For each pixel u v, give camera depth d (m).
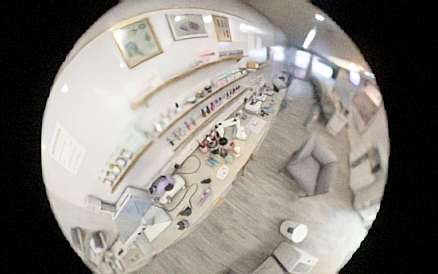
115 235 0.418
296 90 2.906
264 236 0.926
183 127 0.734
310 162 0.938
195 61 0.472
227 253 0.876
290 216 0.976
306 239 0.592
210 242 1.034
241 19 0.341
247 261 0.716
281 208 1.105
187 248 0.989
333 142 1.305
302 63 2.850
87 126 0.171
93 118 0.192
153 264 0.677
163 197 0.633
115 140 0.349
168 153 0.739
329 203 0.734
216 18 0.264
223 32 0.401
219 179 0.762
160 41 0.237
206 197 0.686
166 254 0.892
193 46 0.382
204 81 0.633
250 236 0.986
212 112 0.801
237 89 0.992
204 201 0.681
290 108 2.285
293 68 3.654
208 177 0.791
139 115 0.416
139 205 0.571
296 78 3.859
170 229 0.569
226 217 1.247
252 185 1.450
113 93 0.235
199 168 0.855
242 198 1.370
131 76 0.264
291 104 2.386
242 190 1.443
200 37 0.355
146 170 0.622
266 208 1.182
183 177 0.834
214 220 1.250
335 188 0.804
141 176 0.600
